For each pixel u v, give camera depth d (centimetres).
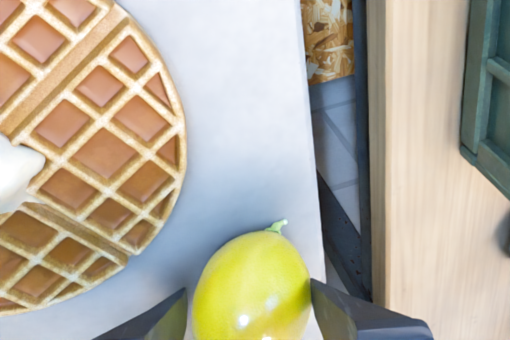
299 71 27.4
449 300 49.0
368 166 53.3
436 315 49.7
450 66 34.9
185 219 30.6
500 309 52.1
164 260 31.9
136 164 25.8
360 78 49.0
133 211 27.2
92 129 24.2
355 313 23.4
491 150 35.0
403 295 46.7
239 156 29.3
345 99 114.4
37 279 28.7
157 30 24.4
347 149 102.1
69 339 33.3
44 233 27.2
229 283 28.2
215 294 28.3
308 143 30.1
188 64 25.6
